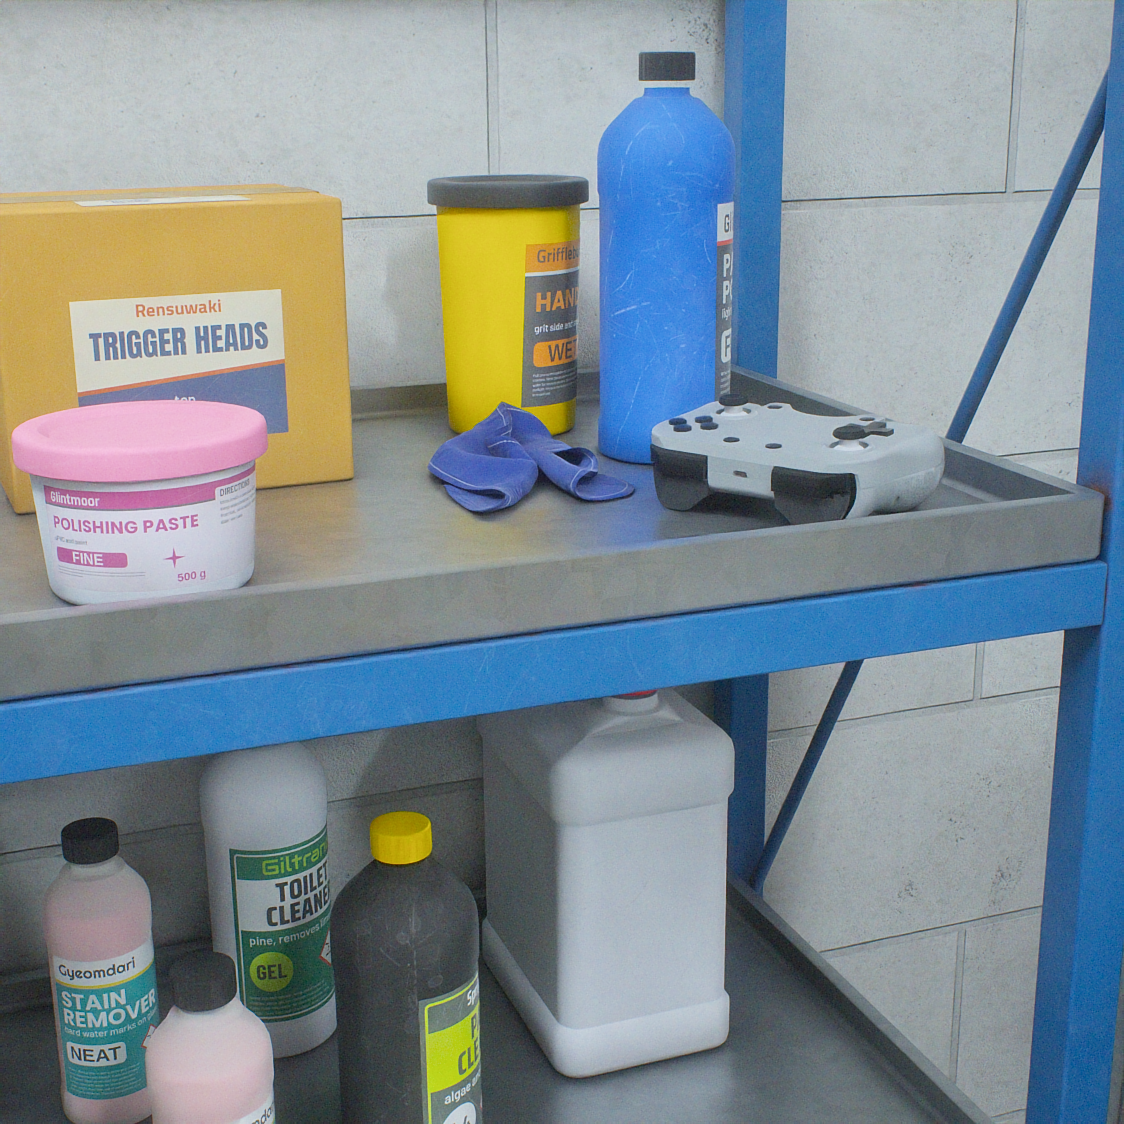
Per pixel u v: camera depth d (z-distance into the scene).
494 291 1.097
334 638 0.750
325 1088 1.133
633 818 1.099
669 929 1.133
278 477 1.005
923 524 0.845
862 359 1.382
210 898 1.158
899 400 1.405
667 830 1.111
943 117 1.349
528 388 1.118
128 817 1.262
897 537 0.842
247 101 1.156
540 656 0.786
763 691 1.367
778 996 1.240
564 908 1.107
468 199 1.078
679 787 1.101
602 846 1.097
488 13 1.199
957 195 1.373
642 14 1.239
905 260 1.372
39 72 1.105
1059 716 0.947
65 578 0.783
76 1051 1.076
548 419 1.132
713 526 0.914
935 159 1.357
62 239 0.921
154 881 1.283
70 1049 1.078
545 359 1.117
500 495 0.972
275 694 0.745
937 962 1.582
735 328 1.278
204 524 0.777
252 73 1.153
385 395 1.211
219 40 1.139
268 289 0.974
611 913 1.113
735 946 1.311
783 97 1.237
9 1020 1.218
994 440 1.449
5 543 0.895
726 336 1.053
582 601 0.789
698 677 0.820
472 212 1.086
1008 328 0.981
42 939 1.263
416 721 0.772
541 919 1.147
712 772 1.107
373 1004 0.940
